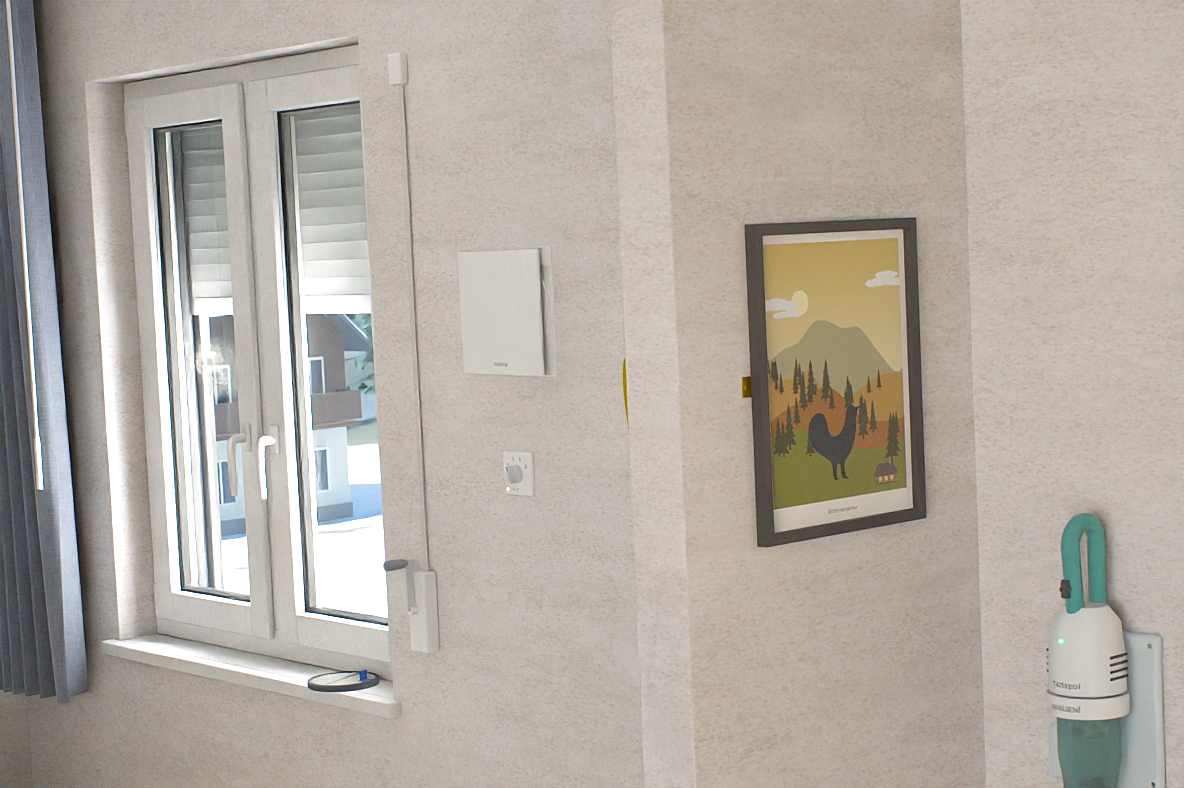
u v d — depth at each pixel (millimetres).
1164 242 2947
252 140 4741
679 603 2843
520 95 3929
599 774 3924
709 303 2844
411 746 4351
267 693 4736
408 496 4288
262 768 4777
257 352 4822
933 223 3142
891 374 3079
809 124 2963
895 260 3078
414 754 4346
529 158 3926
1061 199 3067
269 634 4863
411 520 4287
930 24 3126
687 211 2813
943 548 3176
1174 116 2919
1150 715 3007
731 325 2872
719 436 2863
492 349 3996
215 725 4910
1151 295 2970
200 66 4830
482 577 4132
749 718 2914
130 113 5119
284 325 4732
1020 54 3099
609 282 3793
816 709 3003
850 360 3020
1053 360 3101
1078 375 3071
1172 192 2931
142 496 5238
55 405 5171
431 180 4147
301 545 4776
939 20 3140
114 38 4989
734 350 2877
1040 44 3072
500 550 4084
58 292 5291
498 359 3986
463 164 4070
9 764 5568
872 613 3075
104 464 5192
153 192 5106
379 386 4329
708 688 2861
